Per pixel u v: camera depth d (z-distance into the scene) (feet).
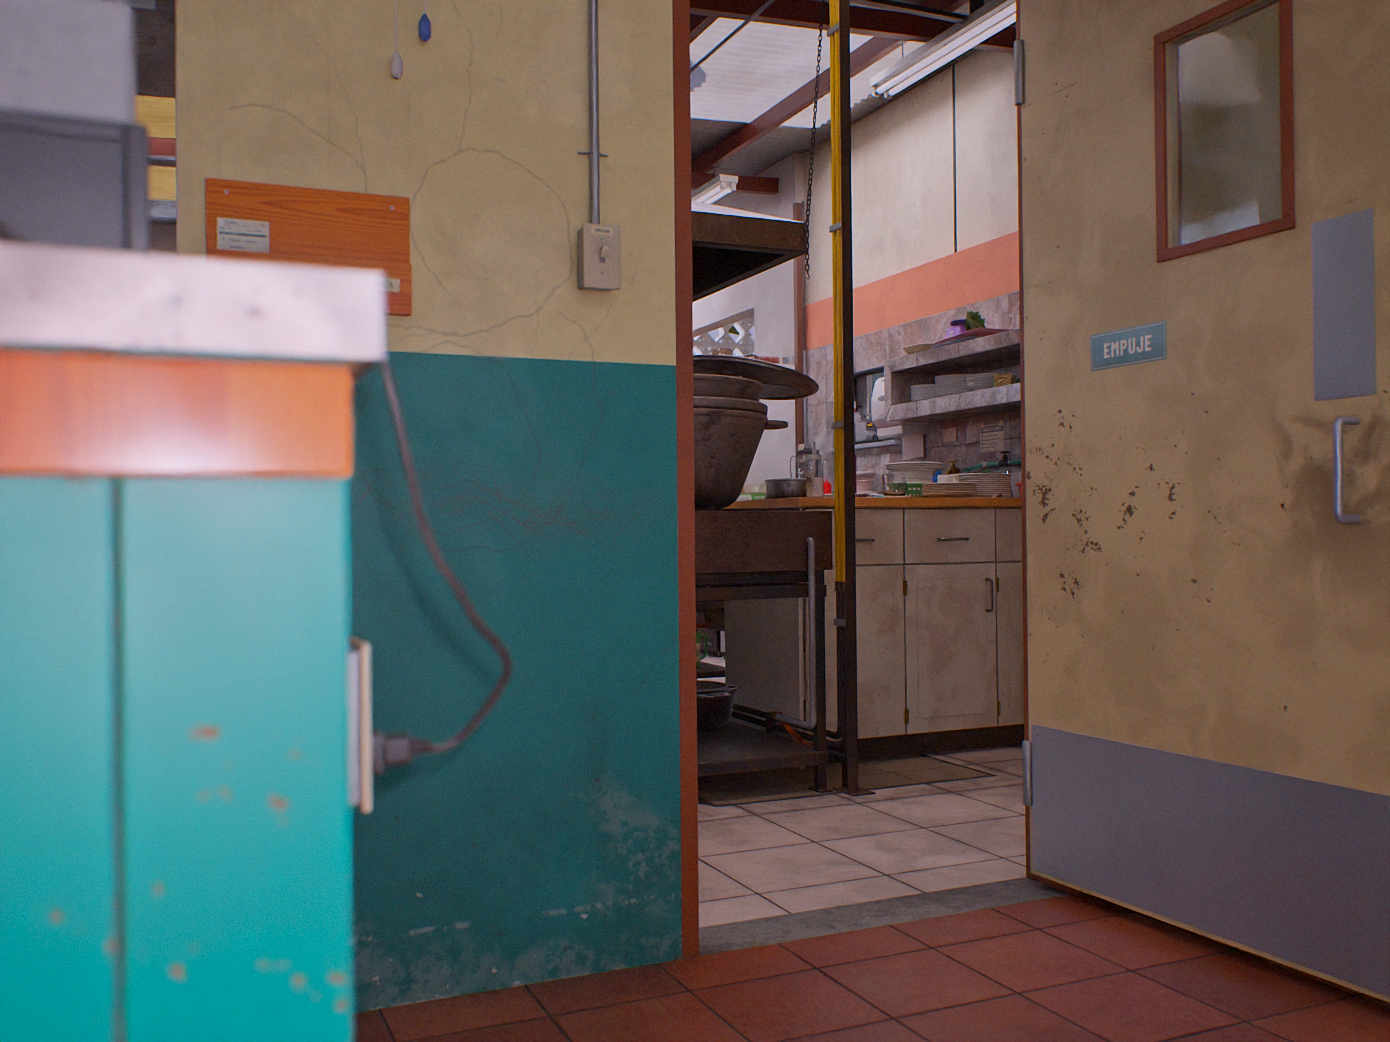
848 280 11.988
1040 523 8.710
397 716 6.729
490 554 6.950
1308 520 6.776
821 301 25.120
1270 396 6.991
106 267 1.801
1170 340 7.642
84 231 2.164
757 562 11.827
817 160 25.571
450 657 6.851
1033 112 8.748
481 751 6.917
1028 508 8.822
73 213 2.157
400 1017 6.553
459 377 6.887
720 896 8.663
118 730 1.876
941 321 21.264
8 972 1.784
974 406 18.831
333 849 1.968
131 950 1.847
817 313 25.274
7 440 1.759
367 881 6.655
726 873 9.242
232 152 6.411
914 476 15.524
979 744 14.387
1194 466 7.480
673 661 7.402
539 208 7.087
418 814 6.770
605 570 7.230
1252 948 7.125
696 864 7.450
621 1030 6.352
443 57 6.868
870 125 23.681
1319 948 6.727
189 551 1.885
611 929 7.223
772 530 11.897
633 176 7.327
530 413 7.053
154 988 1.859
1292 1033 6.229
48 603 1.809
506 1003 6.733
